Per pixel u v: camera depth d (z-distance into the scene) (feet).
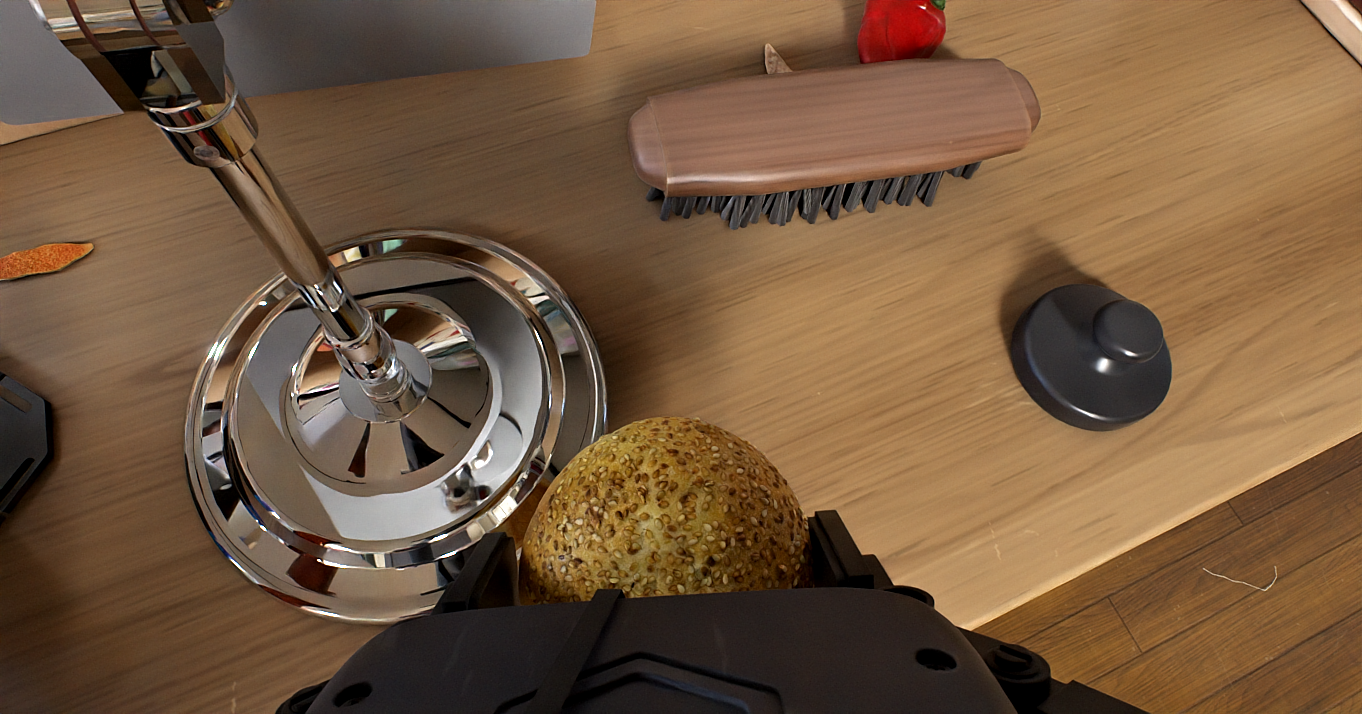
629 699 0.334
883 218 1.090
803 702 0.319
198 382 0.900
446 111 1.106
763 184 0.956
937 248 1.078
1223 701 3.413
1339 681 3.483
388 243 0.983
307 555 0.822
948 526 0.926
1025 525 0.934
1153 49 1.257
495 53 0.763
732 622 0.386
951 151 0.986
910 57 1.142
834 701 0.319
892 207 1.099
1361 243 1.136
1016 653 0.446
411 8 0.650
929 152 0.981
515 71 1.143
